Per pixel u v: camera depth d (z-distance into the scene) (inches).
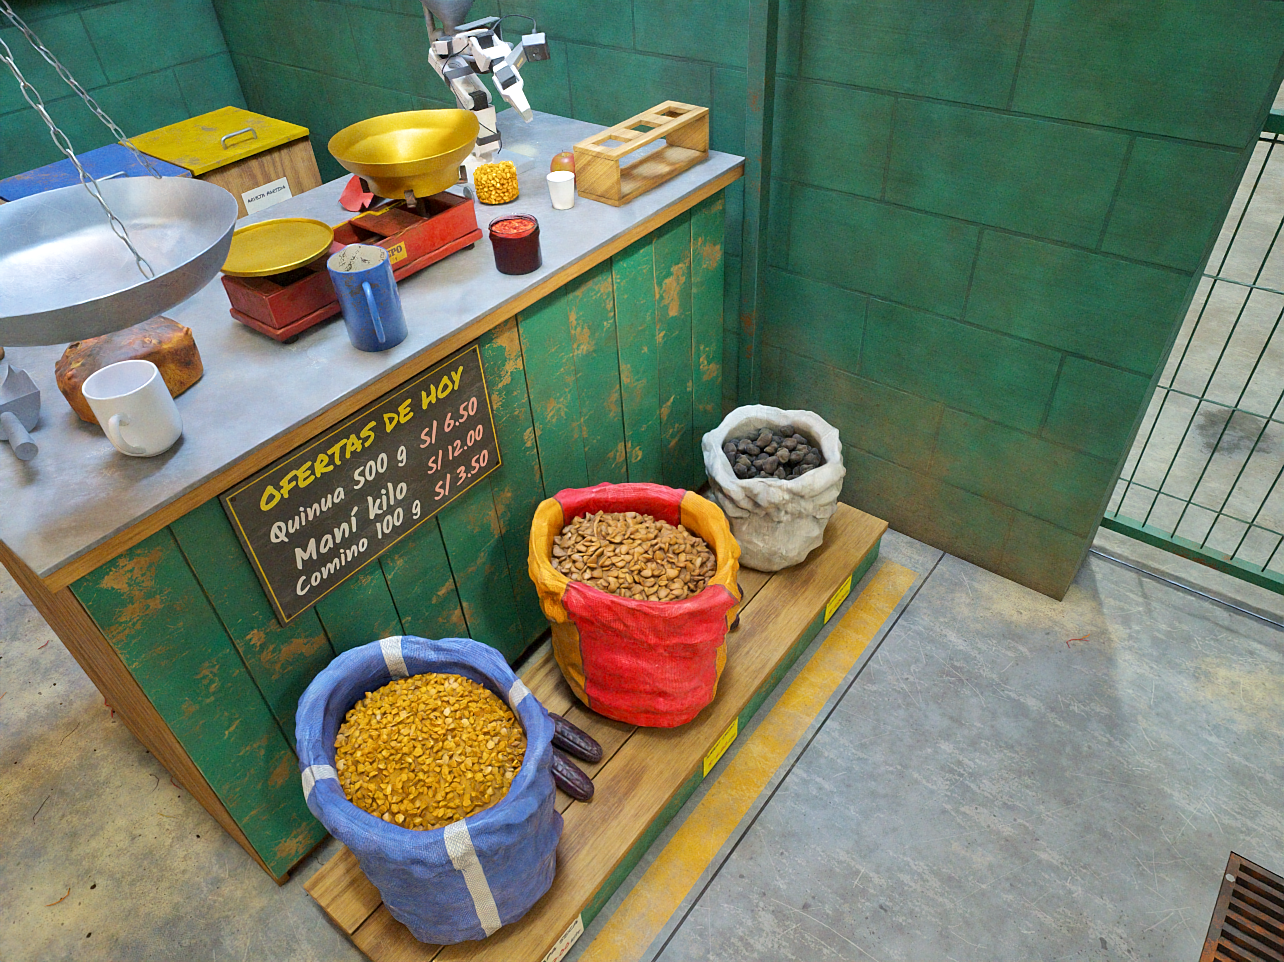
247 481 44.47
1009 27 54.53
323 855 62.17
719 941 56.41
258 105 113.47
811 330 77.18
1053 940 55.44
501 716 49.45
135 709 54.60
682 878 59.63
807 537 71.30
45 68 96.39
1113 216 56.73
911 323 70.46
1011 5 53.80
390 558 55.59
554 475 66.50
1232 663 70.61
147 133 102.59
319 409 45.19
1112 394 63.26
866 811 62.62
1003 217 61.20
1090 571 78.87
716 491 69.54
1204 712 67.33
